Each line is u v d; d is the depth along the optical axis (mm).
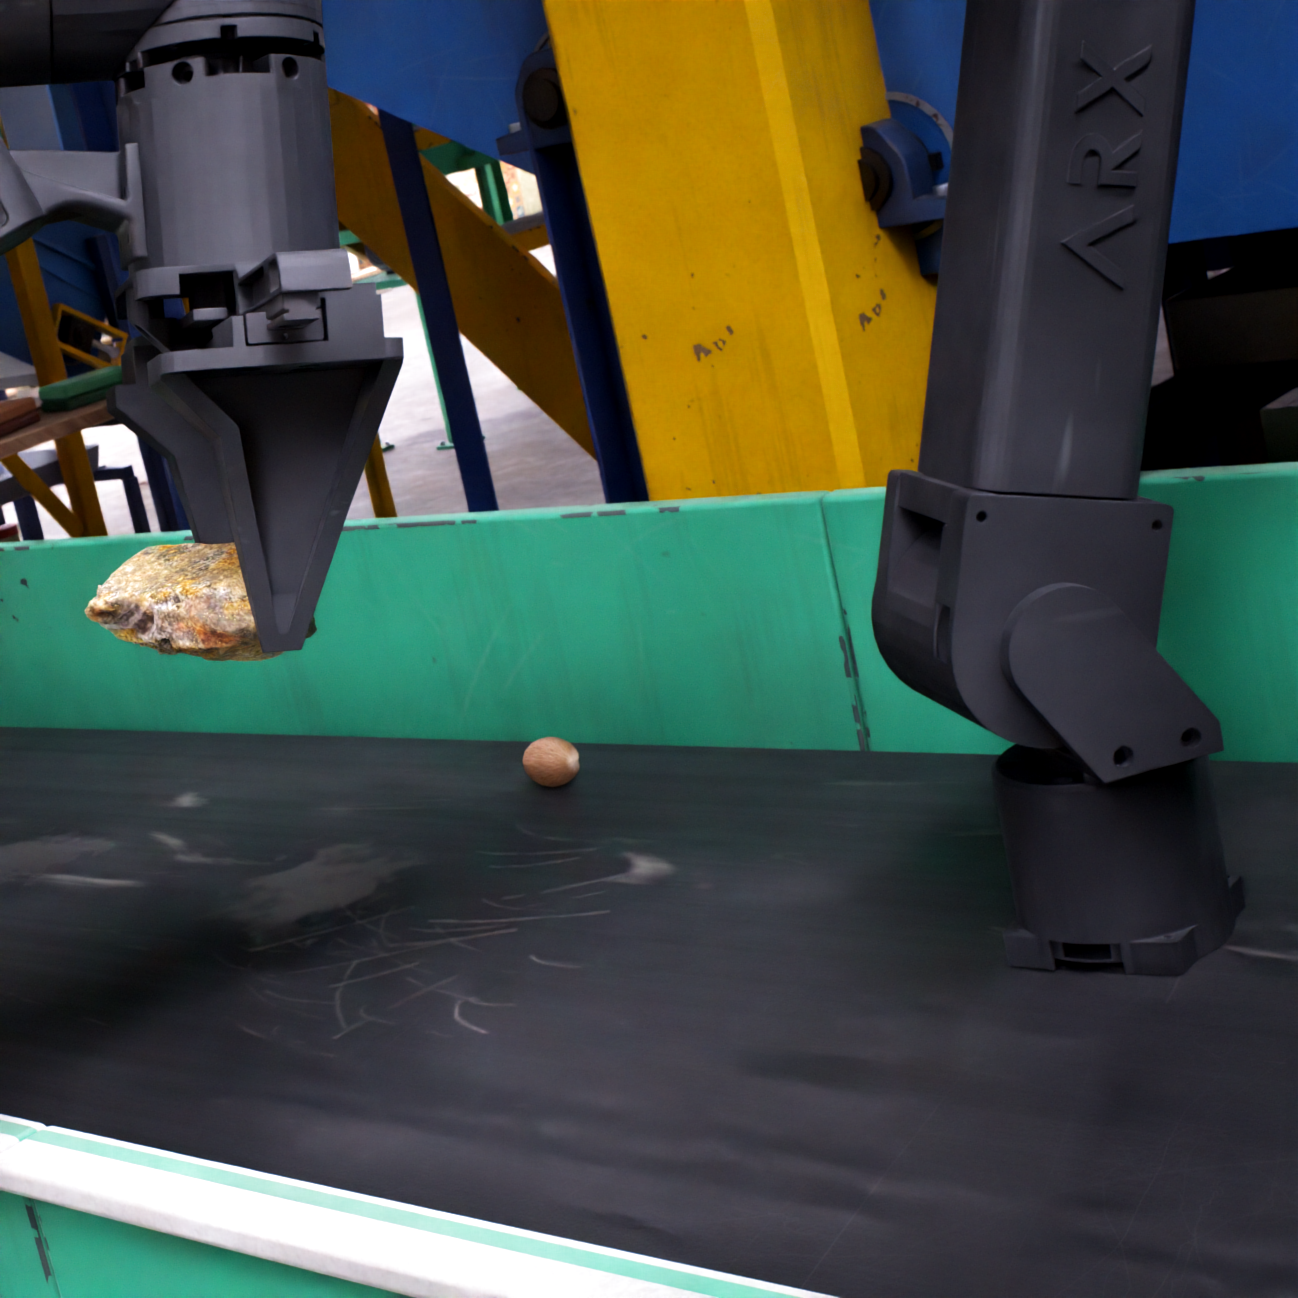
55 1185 680
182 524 2415
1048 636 675
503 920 890
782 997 761
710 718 1040
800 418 1752
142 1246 680
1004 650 678
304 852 1028
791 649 998
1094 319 674
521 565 1090
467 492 2677
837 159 1724
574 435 4035
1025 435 679
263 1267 642
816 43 1709
